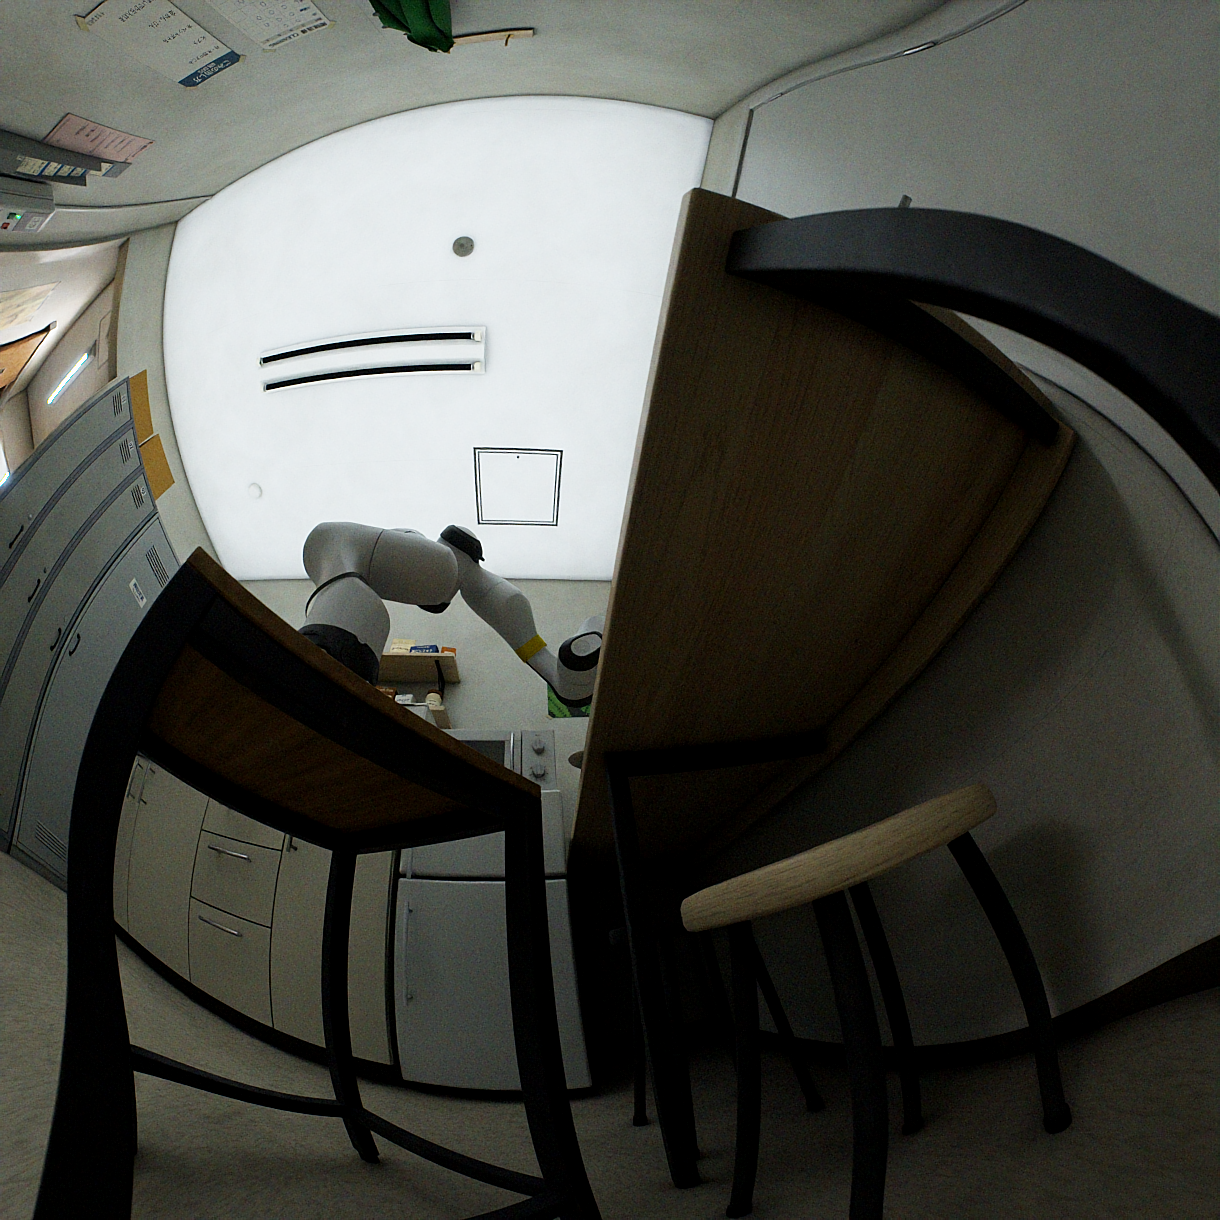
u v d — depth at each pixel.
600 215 1.175
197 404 1.225
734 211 0.159
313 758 0.295
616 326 1.566
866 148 0.303
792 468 0.300
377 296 1.243
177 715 0.229
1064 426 0.226
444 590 0.567
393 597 0.542
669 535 0.335
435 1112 0.341
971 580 0.389
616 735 0.568
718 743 0.640
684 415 0.260
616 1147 0.274
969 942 0.309
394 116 0.509
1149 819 0.107
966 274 0.053
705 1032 0.958
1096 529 0.222
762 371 0.240
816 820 0.703
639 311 1.524
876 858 0.174
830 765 0.683
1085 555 0.241
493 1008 0.637
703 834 1.111
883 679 0.543
